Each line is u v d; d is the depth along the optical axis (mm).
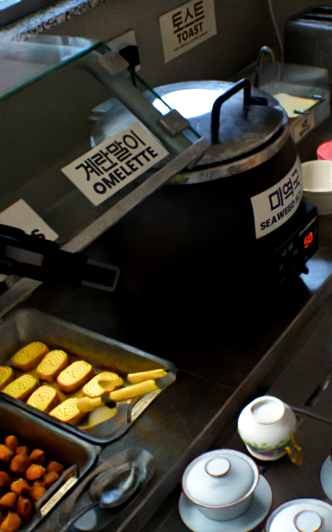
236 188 1110
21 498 1040
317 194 1390
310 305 1249
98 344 1237
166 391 1119
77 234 786
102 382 1198
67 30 1394
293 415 1032
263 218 1143
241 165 1097
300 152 1663
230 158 1103
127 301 1308
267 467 1044
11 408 1123
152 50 1616
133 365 1208
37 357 1287
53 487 952
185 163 897
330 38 1730
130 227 1155
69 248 772
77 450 1056
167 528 984
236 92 1125
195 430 1049
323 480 992
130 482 982
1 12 1322
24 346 1334
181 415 1076
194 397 1101
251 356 1156
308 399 1137
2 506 1006
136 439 1049
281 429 1009
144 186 853
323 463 1009
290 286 1283
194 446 1035
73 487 993
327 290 1296
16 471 1061
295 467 1039
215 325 1226
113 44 1495
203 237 1128
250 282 1205
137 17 1547
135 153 873
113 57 931
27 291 729
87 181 825
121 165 856
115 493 972
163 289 1208
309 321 1264
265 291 1208
